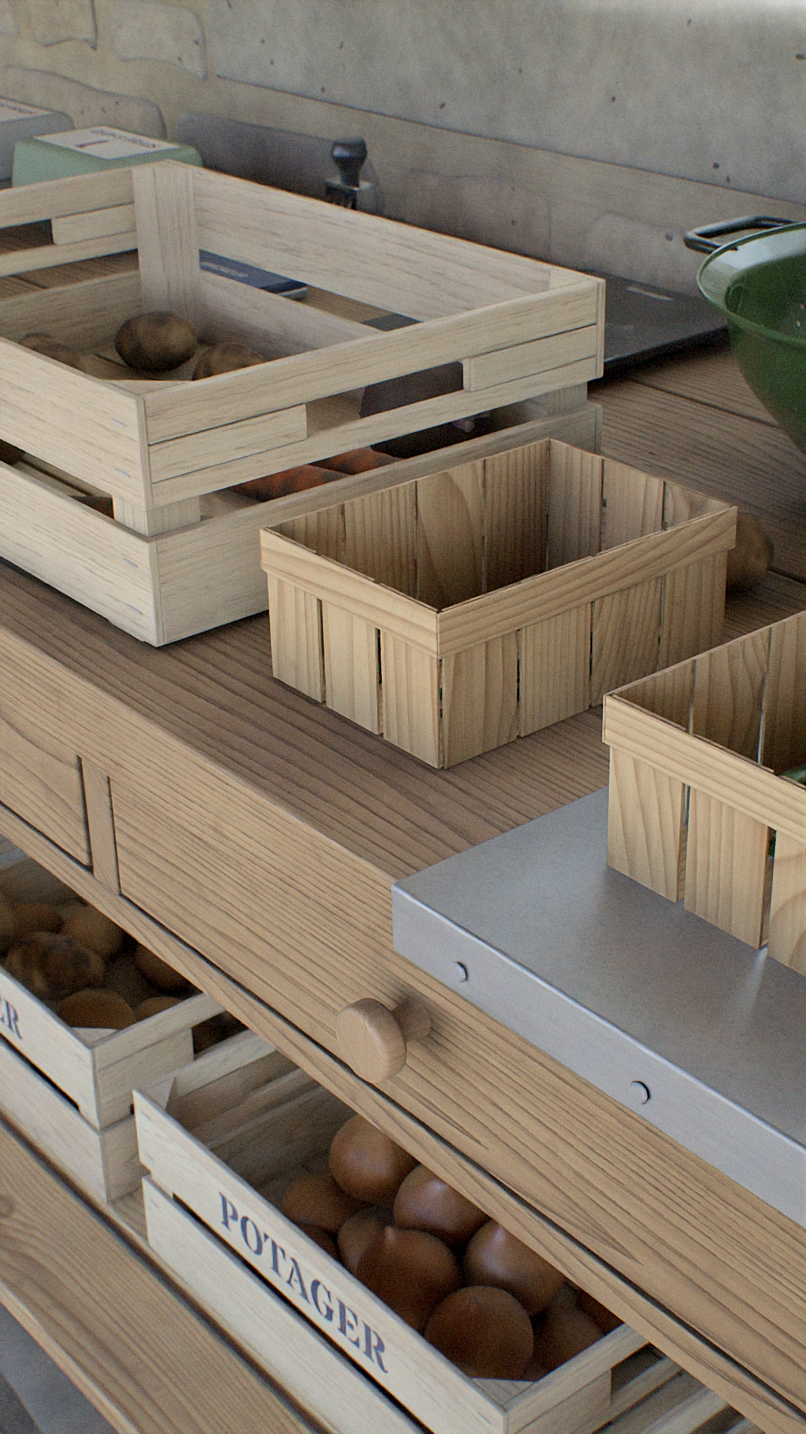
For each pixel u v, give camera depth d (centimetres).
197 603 91.0
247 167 179.2
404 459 102.3
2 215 121.4
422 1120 85.6
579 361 101.5
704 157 136.9
